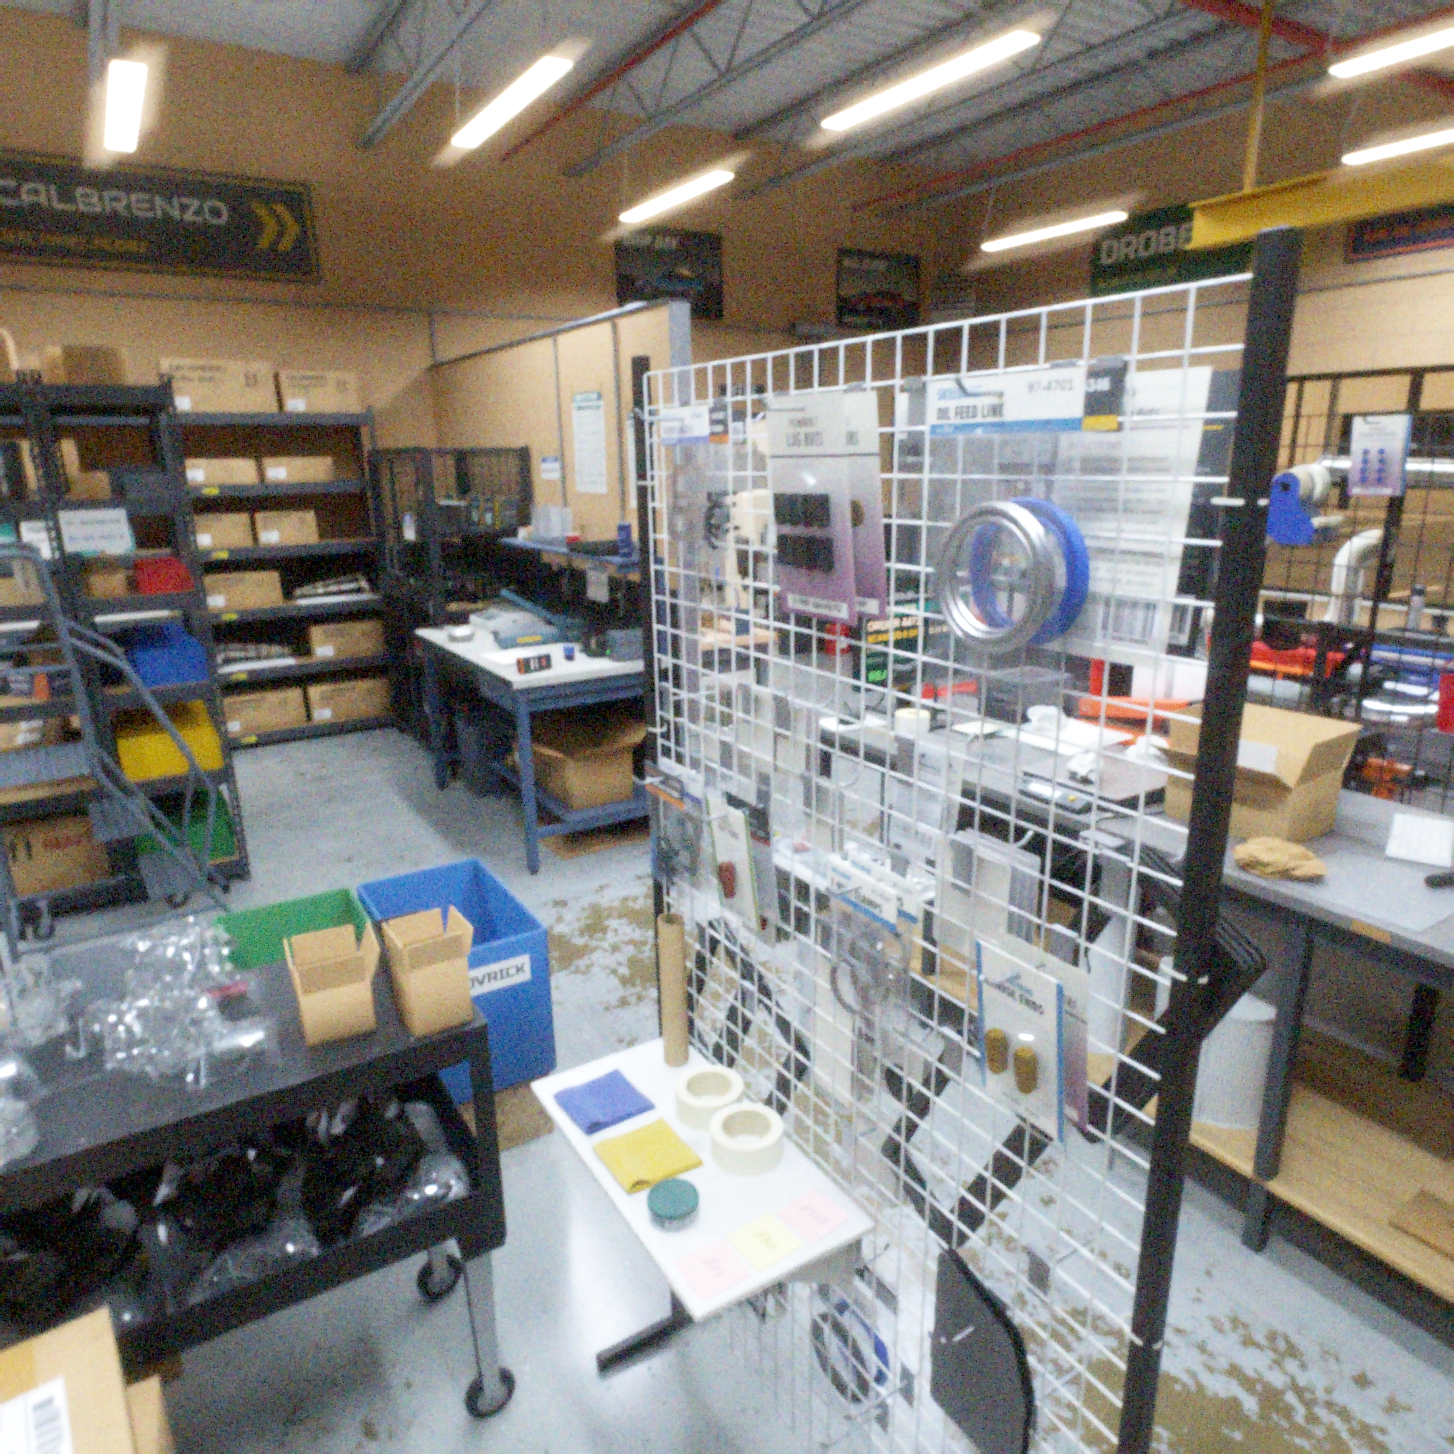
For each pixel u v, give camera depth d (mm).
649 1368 2029
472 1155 1938
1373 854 2241
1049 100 7005
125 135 4719
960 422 932
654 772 1652
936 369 9339
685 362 4189
